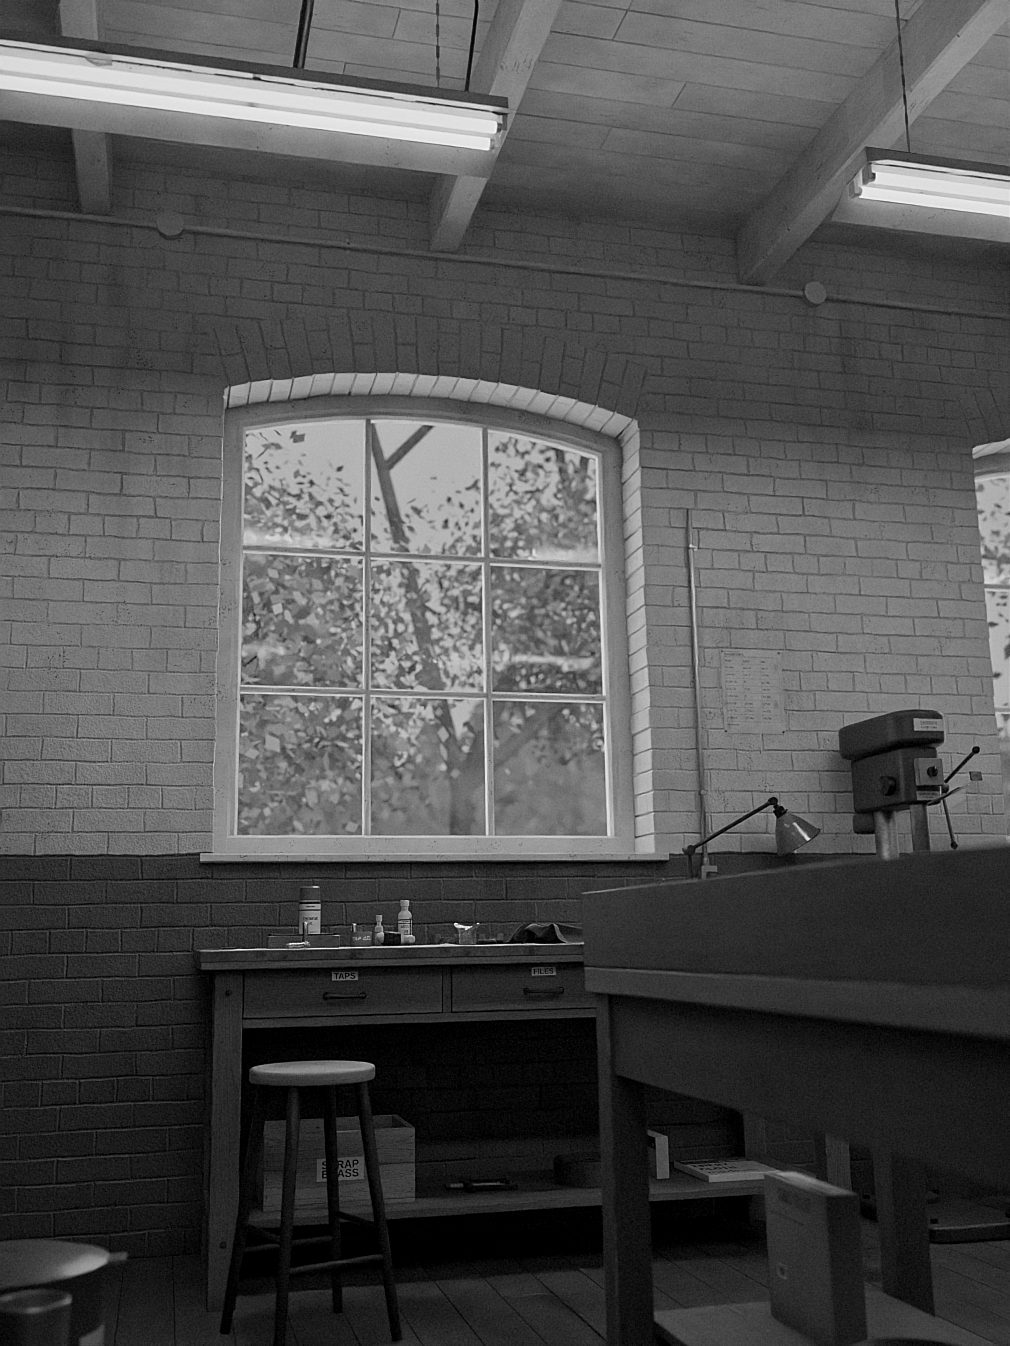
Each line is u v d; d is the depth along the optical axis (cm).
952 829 449.9
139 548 440.5
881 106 414.5
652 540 486.1
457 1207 366.0
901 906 157.4
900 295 533.5
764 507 499.9
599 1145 438.7
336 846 457.0
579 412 498.5
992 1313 326.1
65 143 454.7
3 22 394.5
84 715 425.9
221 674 458.9
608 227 507.2
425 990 368.2
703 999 214.3
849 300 524.9
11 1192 394.3
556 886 452.2
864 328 526.3
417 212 489.1
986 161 474.8
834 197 455.6
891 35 407.1
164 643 436.4
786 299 520.1
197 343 459.1
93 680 428.7
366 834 462.4
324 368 468.5
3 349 442.6
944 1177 465.3
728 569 491.2
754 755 479.2
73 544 435.6
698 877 464.0
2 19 393.3
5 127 445.2
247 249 470.2
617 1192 256.7
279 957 356.0
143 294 457.9
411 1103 426.9
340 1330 321.5
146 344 454.7
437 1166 425.0
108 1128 404.0
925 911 152.4
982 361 536.8
